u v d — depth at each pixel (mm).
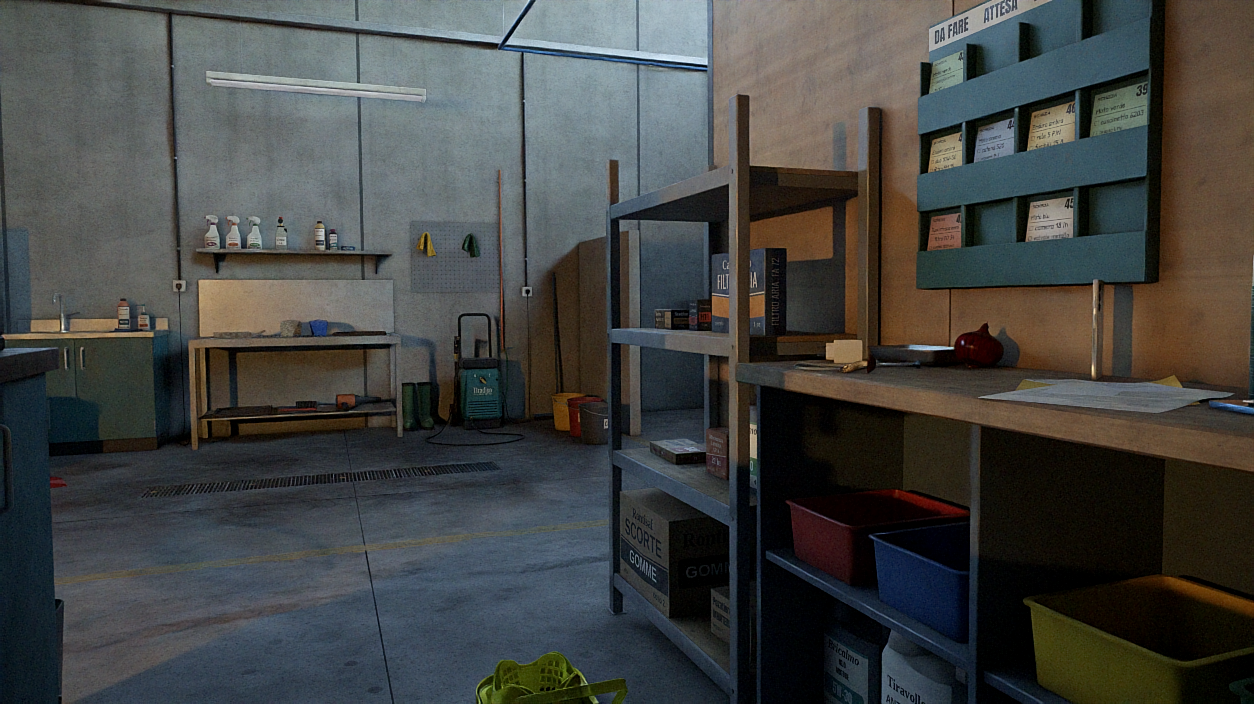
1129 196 1369
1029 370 1524
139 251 6266
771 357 2483
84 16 6077
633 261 6294
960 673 1474
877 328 1984
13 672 1461
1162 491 1311
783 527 1796
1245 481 1195
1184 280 1290
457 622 2646
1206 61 1250
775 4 2412
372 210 6847
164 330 6190
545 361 7425
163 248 6322
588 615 2696
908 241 1892
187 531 3747
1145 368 1355
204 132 6386
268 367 6619
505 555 3349
